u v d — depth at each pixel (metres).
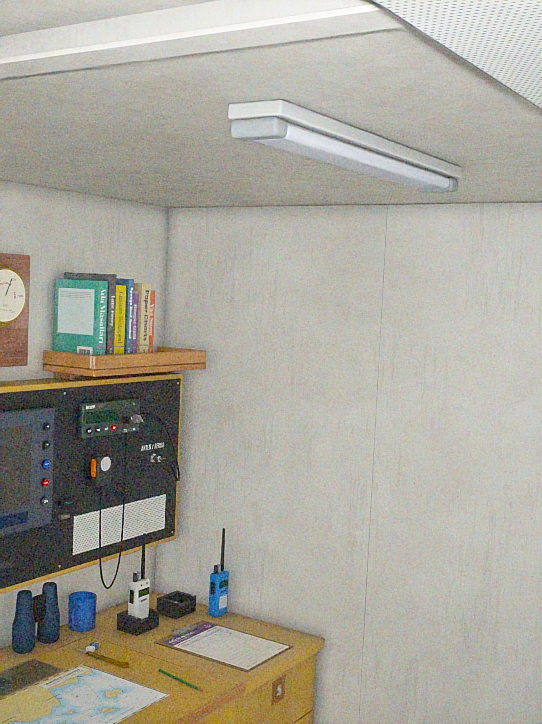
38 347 2.565
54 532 2.516
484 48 0.714
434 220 2.489
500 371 2.404
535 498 2.366
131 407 2.708
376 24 0.766
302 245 2.718
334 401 2.678
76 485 2.573
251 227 2.815
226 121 1.429
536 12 0.620
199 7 0.848
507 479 2.405
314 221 2.693
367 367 2.616
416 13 0.635
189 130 1.526
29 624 2.497
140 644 2.606
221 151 1.738
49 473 2.453
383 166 1.536
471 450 2.456
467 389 2.456
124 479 2.715
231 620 2.829
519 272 2.368
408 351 2.545
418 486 2.543
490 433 2.425
